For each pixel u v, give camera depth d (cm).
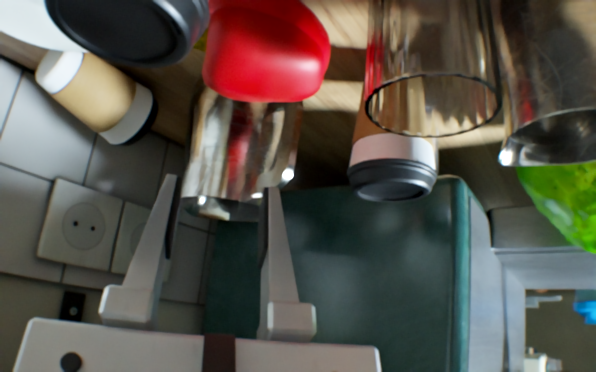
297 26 24.5
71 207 41.7
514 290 62.3
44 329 11.3
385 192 31.2
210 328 48.3
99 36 15.9
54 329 11.4
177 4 13.7
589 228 27.6
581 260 44.9
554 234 41.5
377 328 36.9
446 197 36.9
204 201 41.0
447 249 35.4
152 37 15.5
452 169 53.1
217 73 24.8
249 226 49.6
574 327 273.2
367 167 28.7
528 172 30.7
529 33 20.0
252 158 34.5
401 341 35.2
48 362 10.7
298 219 45.8
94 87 33.9
